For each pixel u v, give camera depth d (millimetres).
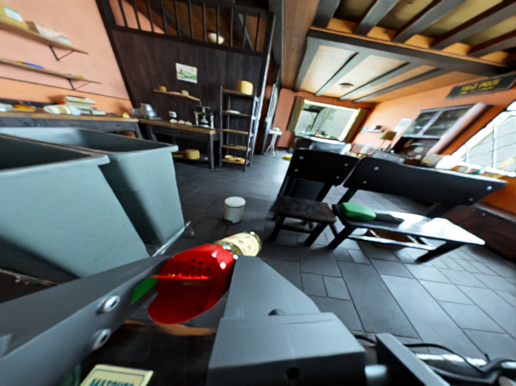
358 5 1734
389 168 924
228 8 1670
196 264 89
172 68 2015
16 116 1078
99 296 55
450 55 1920
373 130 4298
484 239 1564
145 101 2313
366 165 922
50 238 353
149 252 908
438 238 935
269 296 58
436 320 804
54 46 1443
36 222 320
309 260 1044
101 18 1751
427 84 2854
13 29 1166
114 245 519
